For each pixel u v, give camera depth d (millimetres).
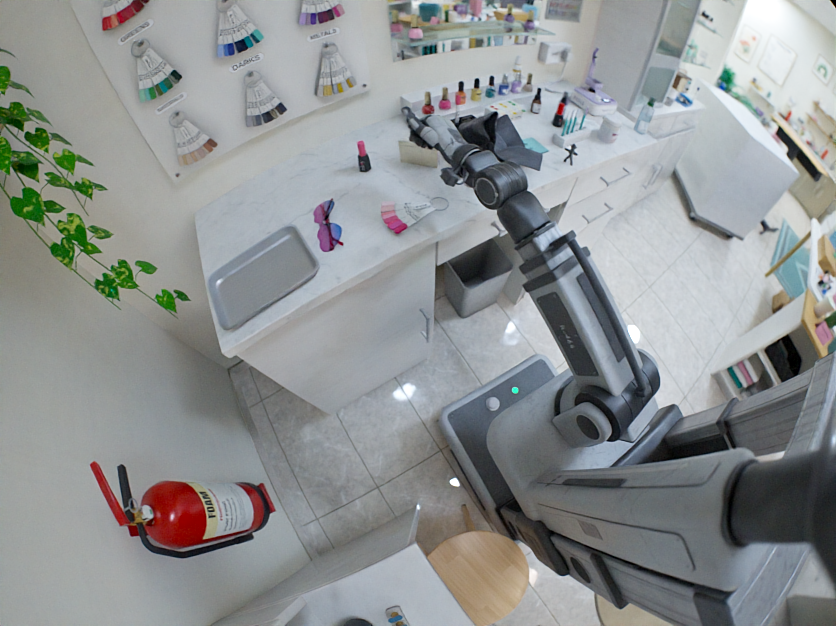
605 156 734
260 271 609
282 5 403
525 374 1117
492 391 1100
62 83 228
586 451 564
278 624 326
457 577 694
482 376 1391
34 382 304
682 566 149
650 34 585
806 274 1505
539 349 1425
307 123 717
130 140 452
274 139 702
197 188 674
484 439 1032
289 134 715
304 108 659
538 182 680
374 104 769
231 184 732
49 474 259
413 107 772
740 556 98
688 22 537
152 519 381
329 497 1204
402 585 474
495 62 800
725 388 1209
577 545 389
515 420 606
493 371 1397
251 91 533
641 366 445
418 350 1197
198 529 446
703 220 1627
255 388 1420
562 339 491
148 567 363
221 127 573
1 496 134
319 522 1157
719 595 106
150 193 589
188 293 920
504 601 649
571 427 521
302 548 1033
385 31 582
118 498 404
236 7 345
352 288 658
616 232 1706
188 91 451
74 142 346
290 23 450
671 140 1208
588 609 889
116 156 453
